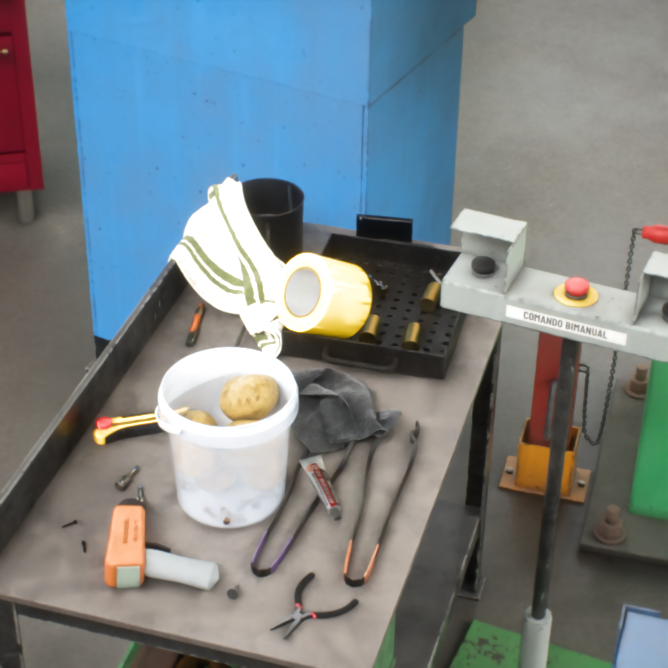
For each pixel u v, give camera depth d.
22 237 4.544
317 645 2.131
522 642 2.992
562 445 2.718
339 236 2.897
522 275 2.606
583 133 5.104
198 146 3.315
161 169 3.400
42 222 4.614
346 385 2.578
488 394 3.113
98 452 2.465
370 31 2.965
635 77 5.449
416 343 2.640
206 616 2.174
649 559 3.434
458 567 3.120
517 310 2.561
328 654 2.118
